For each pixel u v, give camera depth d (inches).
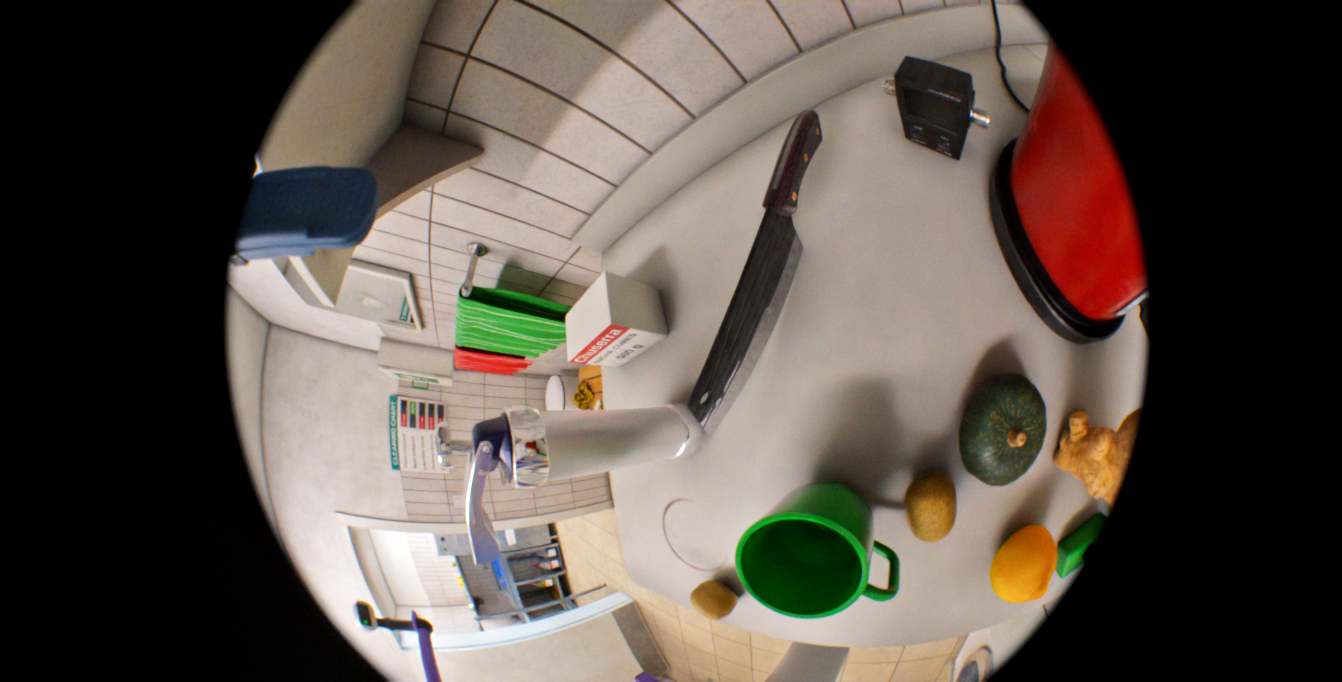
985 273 4.24
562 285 23.50
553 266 20.27
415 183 5.89
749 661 26.69
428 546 53.69
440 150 6.78
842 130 7.86
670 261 13.42
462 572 57.27
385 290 14.49
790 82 7.71
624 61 6.91
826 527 6.09
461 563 62.53
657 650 42.08
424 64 3.11
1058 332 1.99
